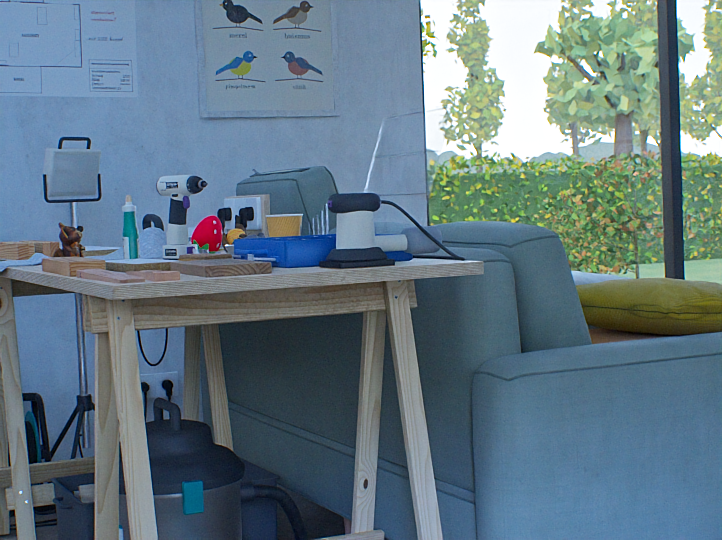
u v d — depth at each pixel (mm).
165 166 4666
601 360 2636
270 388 3751
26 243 3479
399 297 2654
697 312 2962
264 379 3784
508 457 2554
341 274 2358
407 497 2969
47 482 4160
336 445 3354
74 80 4524
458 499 2756
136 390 2406
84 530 3134
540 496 2563
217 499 2894
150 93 4636
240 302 2541
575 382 2589
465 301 2681
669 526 2689
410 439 2603
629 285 3085
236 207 3597
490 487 2584
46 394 4518
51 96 4494
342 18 4929
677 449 2689
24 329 4481
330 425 3380
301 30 4849
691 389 2701
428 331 2824
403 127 5048
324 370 3360
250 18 4766
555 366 2589
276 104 4817
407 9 5039
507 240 2766
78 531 3191
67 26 4508
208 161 4731
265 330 3724
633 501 2650
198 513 2864
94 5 4544
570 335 2791
